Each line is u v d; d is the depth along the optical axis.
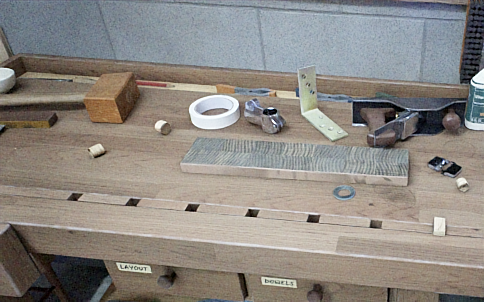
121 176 0.874
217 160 0.884
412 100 1.001
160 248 0.773
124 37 1.230
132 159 0.916
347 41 1.177
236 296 0.963
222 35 1.200
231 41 1.207
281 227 0.781
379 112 0.997
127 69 1.257
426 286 0.763
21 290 0.803
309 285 0.920
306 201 0.834
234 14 1.164
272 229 0.777
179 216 0.794
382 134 0.930
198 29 1.197
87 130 0.991
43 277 1.765
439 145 0.985
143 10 1.181
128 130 0.996
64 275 1.775
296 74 1.226
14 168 0.884
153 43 1.232
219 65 1.251
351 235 0.771
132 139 0.970
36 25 1.235
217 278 0.935
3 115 0.995
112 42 1.242
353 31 1.160
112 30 1.222
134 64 1.247
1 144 0.943
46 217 0.783
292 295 0.943
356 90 1.227
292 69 1.237
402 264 0.738
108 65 1.256
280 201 0.832
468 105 1.013
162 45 1.233
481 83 0.969
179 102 1.095
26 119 0.987
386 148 0.971
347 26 1.154
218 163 0.877
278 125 0.983
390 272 0.752
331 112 1.079
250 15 1.162
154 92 1.129
